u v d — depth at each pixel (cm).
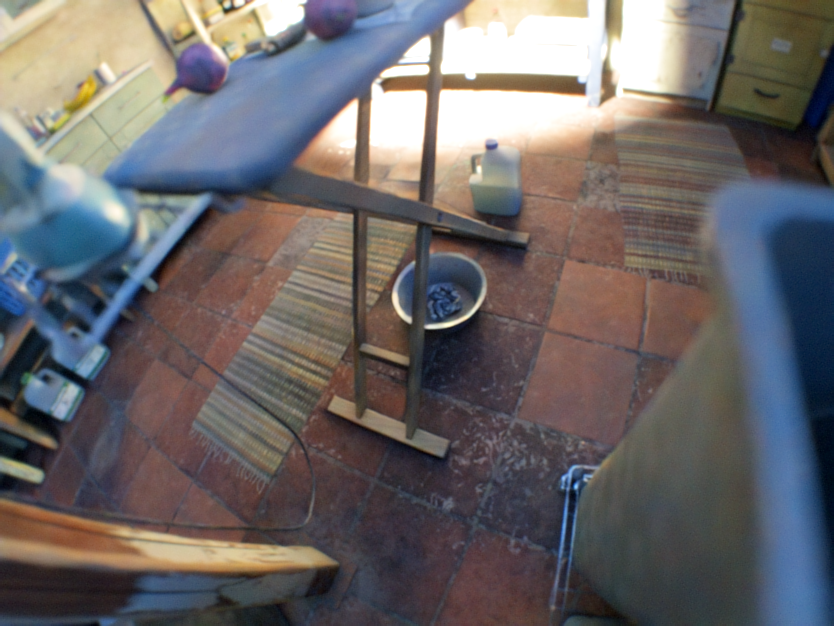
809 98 118.1
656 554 21.3
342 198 46.9
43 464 125.2
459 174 160.0
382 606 78.6
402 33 37.4
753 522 8.9
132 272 152.1
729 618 10.8
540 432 94.5
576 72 159.8
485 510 86.9
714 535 13.9
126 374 141.8
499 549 81.0
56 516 30.6
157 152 35.2
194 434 117.0
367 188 51.2
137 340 152.0
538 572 76.0
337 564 83.9
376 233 149.4
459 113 191.4
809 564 7.0
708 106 152.4
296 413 112.9
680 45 133.9
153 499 105.9
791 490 8.3
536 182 146.9
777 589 7.0
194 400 125.1
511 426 97.5
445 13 42.8
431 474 94.9
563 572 74.6
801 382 26.6
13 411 118.5
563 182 143.8
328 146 202.4
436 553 83.5
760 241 13.3
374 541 88.0
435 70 63.2
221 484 104.8
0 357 103.9
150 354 144.8
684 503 18.3
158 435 120.1
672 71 146.3
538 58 172.4
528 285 120.4
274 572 60.4
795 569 7.1
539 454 91.5
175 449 115.3
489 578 77.7
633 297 109.2
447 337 116.7
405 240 143.4
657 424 27.3
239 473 105.8
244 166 26.7
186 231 192.4
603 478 48.2
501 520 84.7
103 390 140.3
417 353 87.4
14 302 109.0
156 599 36.5
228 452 110.4
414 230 145.6
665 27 130.9
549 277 120.2
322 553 86.7
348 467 100.8
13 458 132.1
